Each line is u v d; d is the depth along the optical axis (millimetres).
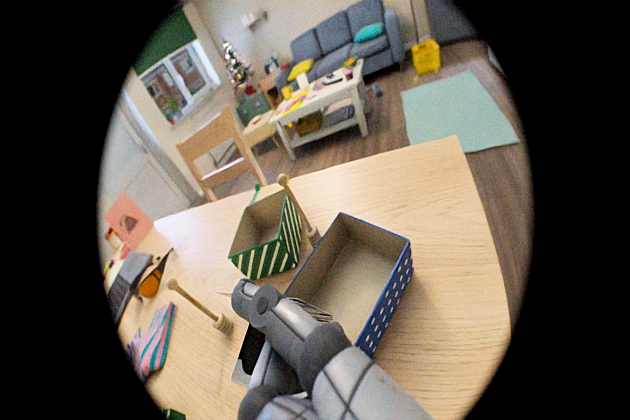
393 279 170
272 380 69
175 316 353
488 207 935
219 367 245
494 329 142
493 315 148
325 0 2735
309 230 277
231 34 3356
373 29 2219
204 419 207
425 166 287
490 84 1488
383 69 2772
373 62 2407
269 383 68
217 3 3028
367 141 1818
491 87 1459
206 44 3357
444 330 163
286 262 280
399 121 1774
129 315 450
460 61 1952
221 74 3663
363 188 321
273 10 2977
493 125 1210
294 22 3033
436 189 254
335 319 214
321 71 2620
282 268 289
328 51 2941
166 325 329
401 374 160
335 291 234
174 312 356
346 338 69
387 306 175
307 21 2982
